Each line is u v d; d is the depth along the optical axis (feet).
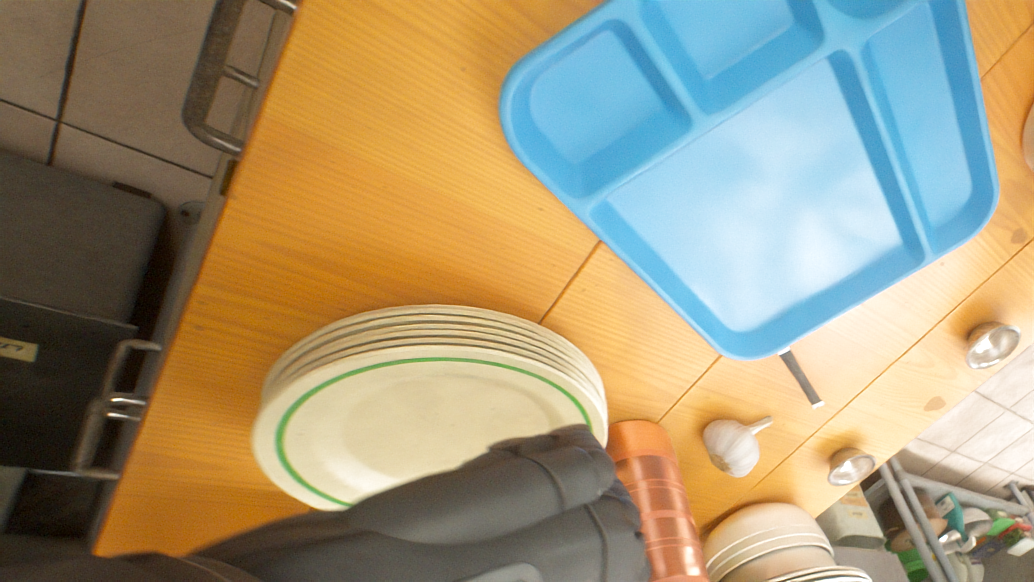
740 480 2.299
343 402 1.213
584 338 1.507
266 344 1.225
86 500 3.830
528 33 0.986
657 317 1.540
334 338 1.170
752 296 1.593
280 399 1.135
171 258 3.601
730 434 1.884
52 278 2.733
